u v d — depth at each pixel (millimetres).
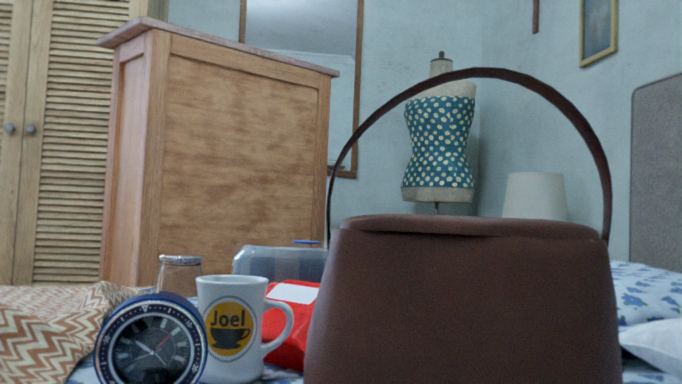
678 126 1369
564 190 1851
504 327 493
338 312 507
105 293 973
